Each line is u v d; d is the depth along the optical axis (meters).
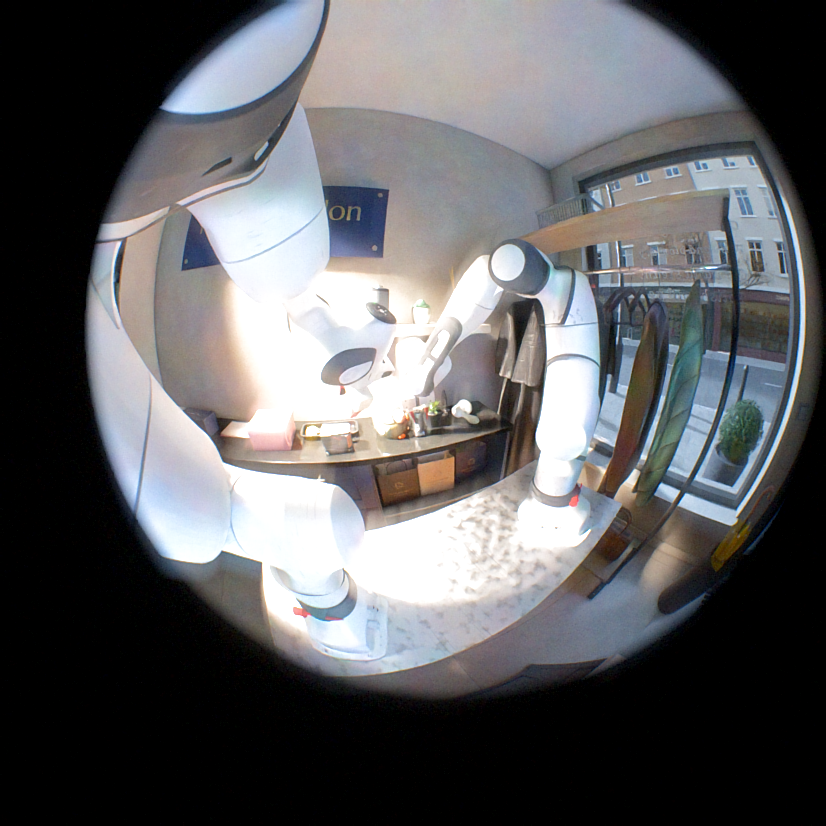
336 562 0.088
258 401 0.663
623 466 0.455
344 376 0.311
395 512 0.716
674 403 0.343
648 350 0.432
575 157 1.054
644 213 0.471
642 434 0.577
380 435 0.757
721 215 0.225
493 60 0.400
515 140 1.018
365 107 0.676
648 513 0.580
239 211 0.067
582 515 0.322
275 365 0.704
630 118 0.489
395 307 0.928
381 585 0.199
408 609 0.148
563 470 0.351
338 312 0.819
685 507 0.355
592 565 0.447
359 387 0.441
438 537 0.361
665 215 0.421
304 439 0.628
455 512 0.451
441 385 1.062
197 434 0.050
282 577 0.067
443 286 1.018
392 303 0.920
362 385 0.424
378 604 0.145
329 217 0.719
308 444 0.605
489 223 1.098
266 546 0.061
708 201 0.223
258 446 0.471
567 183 1.185
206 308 0.505
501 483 0.567
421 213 0.929
